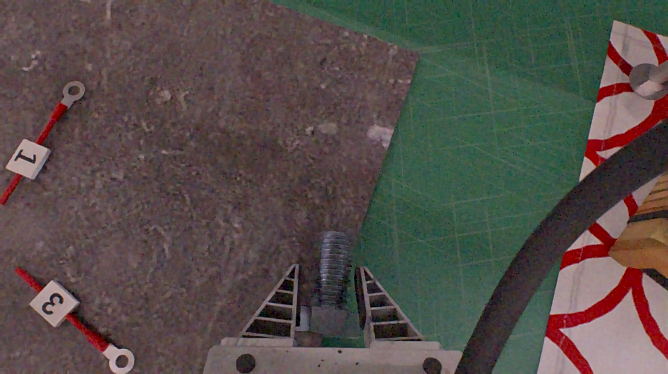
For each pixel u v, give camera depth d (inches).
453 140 9.64
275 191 9.04
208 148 9.19
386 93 9.71
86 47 9.60
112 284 8.43
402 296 8.77
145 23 9.81
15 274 8.38
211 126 9.31
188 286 8.49
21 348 8.08
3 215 8.64
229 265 8.63
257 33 9.90
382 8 10.36
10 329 8.14
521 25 10.44
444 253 9.02
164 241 8.68
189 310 8.39
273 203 8.98
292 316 6.80
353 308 8.66
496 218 9.26
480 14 10.46
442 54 10.14
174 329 8.29
